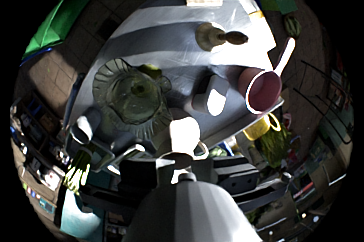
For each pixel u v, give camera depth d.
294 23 0.481
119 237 1.092
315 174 2.855
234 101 0.364
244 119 0.398
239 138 1.038
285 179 0.060
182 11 0.186
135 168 0.072
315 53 0.690
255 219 1.583
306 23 0.423
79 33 0.572
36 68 0.516
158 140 0.278
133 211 0.052
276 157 0.817
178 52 0.257
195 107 0.314
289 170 4.457
